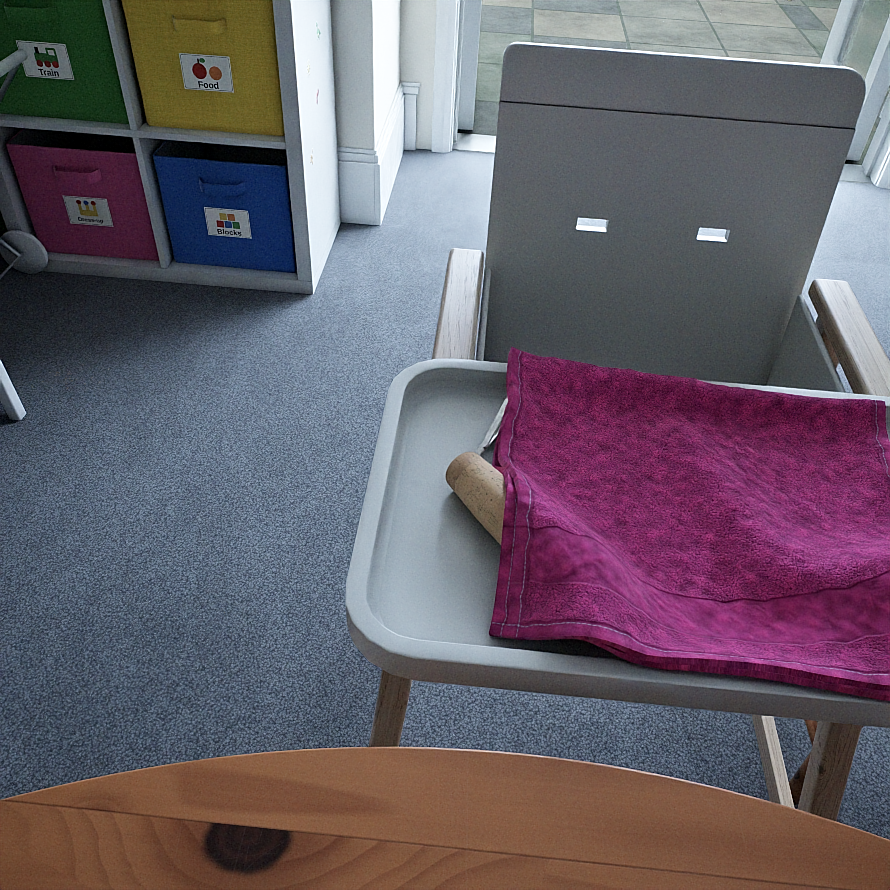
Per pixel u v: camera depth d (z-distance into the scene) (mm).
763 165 757
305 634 1325
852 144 2809
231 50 1715
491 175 2645
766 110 730
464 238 2326
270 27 1677
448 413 611
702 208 784
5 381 1614
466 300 742
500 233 813
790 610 470
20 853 353
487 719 1229
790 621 466
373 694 1251
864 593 460
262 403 1748
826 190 765
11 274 2077
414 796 380
